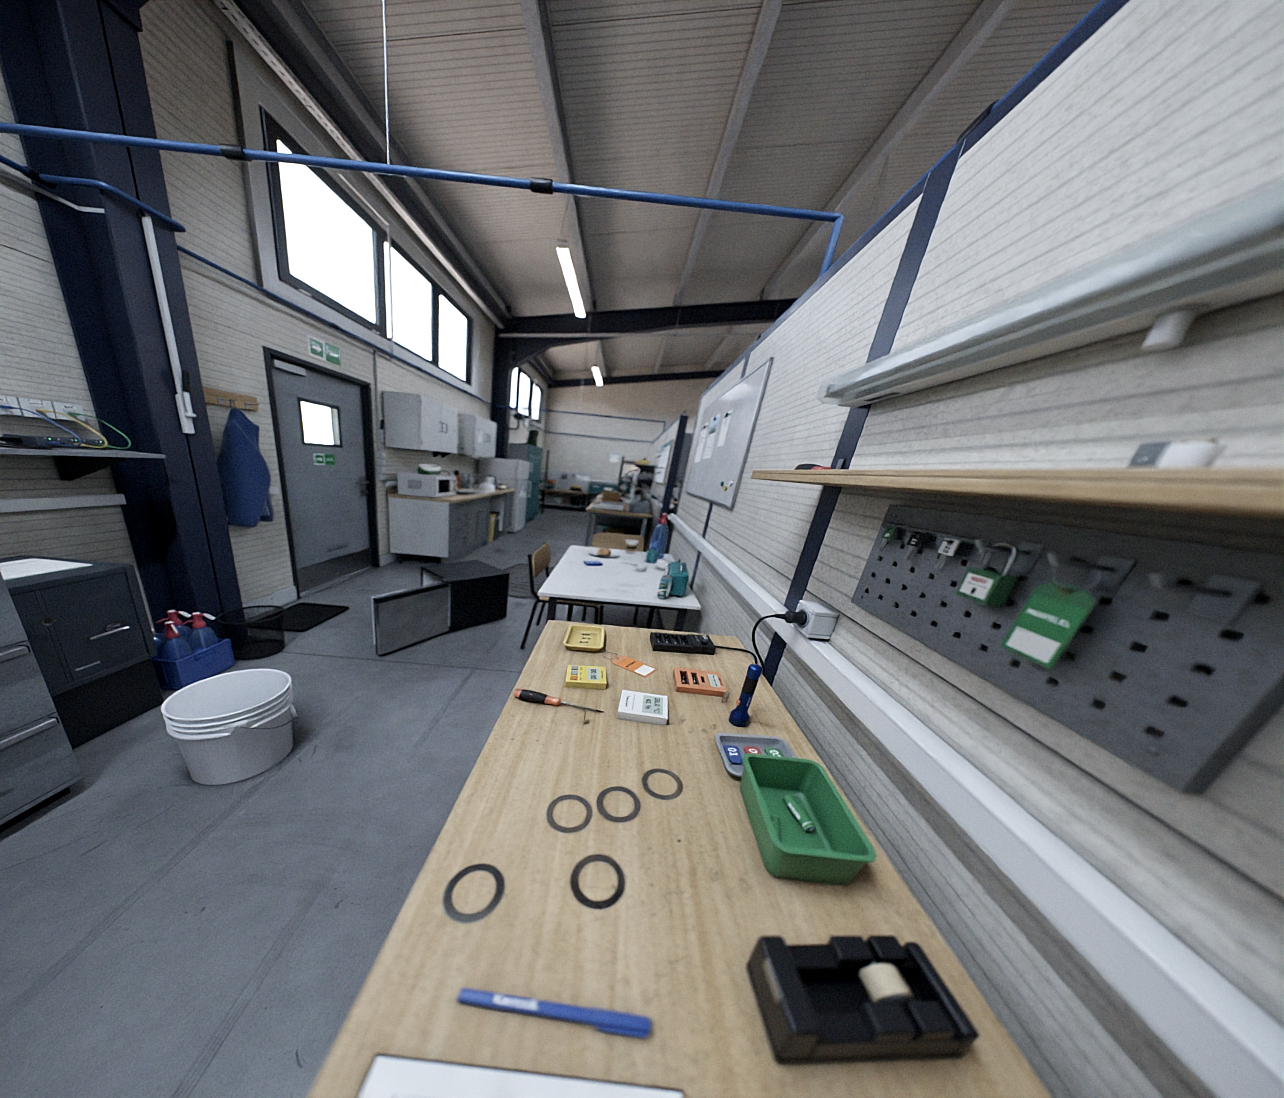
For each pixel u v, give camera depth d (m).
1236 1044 0.240
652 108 2.696
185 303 1.643
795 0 2.109
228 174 1.942
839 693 0.671
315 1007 0.794
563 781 0.533
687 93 2.601
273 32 1.900
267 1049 0.733
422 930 0.352
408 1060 0.273
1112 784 0.344
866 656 0.679
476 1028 0.295
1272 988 0.253
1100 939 0.306
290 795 1.260
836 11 2.171
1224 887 0.277
